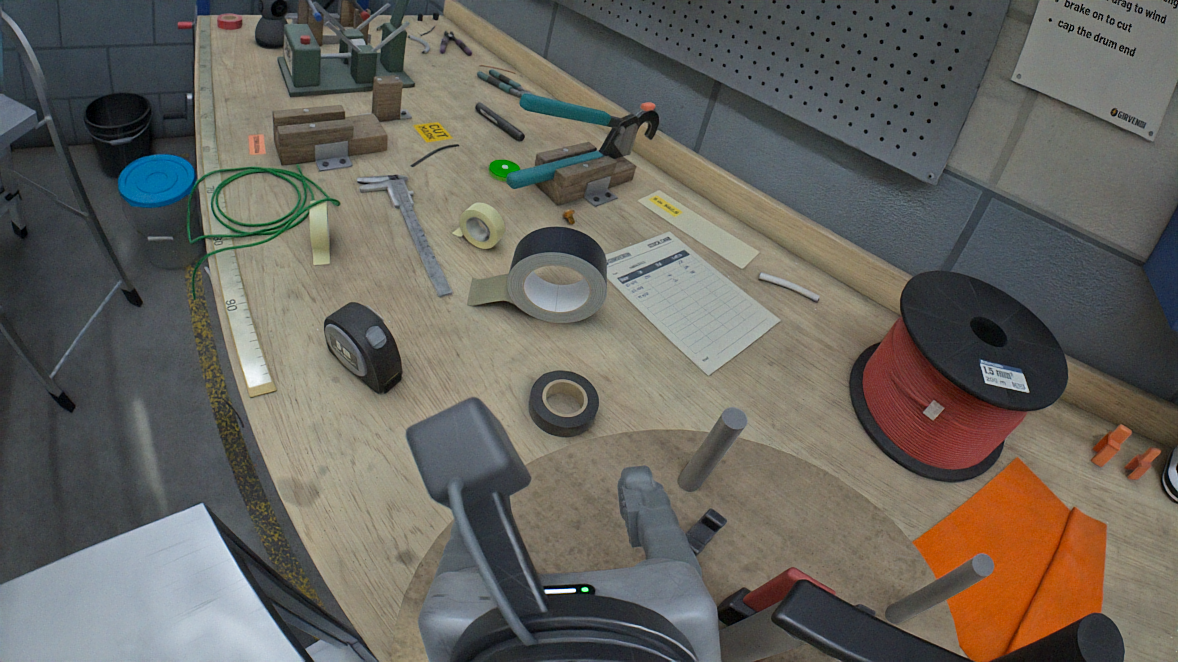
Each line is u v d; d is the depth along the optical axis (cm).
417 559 18.9
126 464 39.7
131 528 28.1
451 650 5.7
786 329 52.6
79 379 47.5
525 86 105.8
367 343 30.4
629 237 64.3
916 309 41.3
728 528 24.0
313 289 38.5
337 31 75.3
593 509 24.1
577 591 8.5
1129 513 20.5
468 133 79.1
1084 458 30.5
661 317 50.6
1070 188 45.9
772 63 71.8
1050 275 46.6
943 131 55.7
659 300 53.3
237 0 161.5
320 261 42.2
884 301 59.6
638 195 75.6
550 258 43.5
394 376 32.3
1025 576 18.1
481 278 49.0
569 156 72.5
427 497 24.0
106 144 107.6
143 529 10.9
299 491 19.8
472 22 126.9
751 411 39.7
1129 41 41.0
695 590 8.5
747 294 57.7
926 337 37.2
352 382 31.0
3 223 60.6
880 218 62.5
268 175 50.9
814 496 27.1
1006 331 38.7
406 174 62.7
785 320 54.2
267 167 52.2
